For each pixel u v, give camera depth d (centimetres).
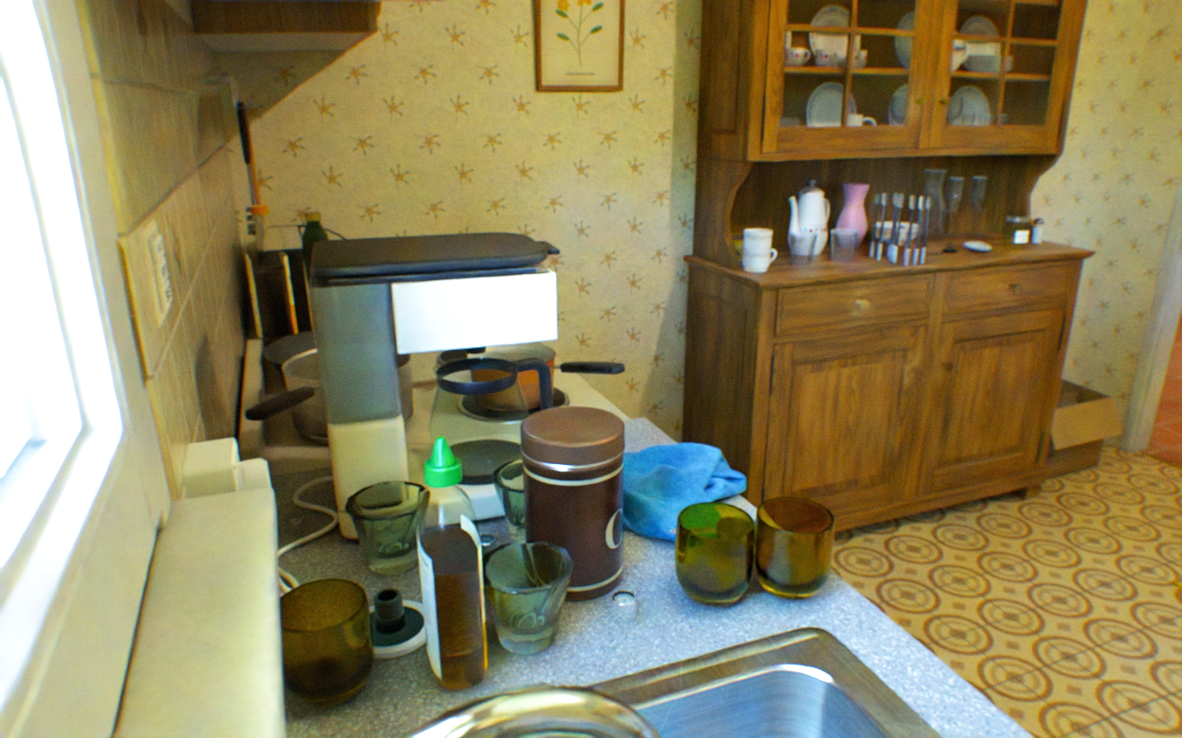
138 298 57.7
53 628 27.5
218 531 55.6
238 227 203.4
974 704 66.5
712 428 254.3
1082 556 252.4
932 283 238.9
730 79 220.9
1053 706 189.1
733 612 79.2
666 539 91.5
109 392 42.8
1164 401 382.2
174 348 71.4
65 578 30.0
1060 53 246.5
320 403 117.3
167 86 88.6
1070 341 336.5
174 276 77.3
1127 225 315.2
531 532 80.8
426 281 84.3
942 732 63.6
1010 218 258.9
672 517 92.9
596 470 76.6
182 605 47.3
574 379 148.6
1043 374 270.1
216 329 112.0
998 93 243.5
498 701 35.8
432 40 209.0
